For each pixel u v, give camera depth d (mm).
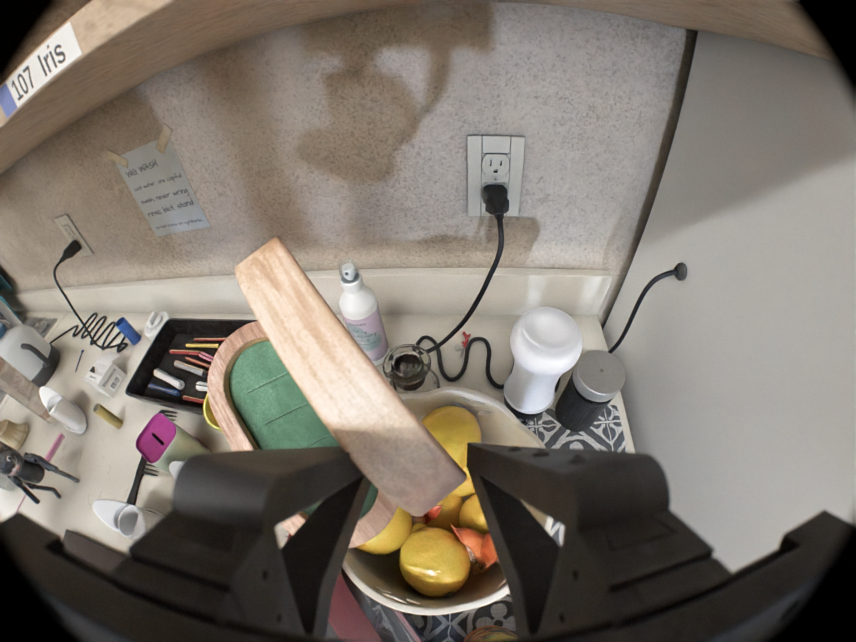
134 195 426
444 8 254
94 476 363
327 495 69
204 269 552
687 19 144
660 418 349
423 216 452
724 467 219
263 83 316
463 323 434
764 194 180
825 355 128
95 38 62
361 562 231
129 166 385
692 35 223
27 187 389
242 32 196
